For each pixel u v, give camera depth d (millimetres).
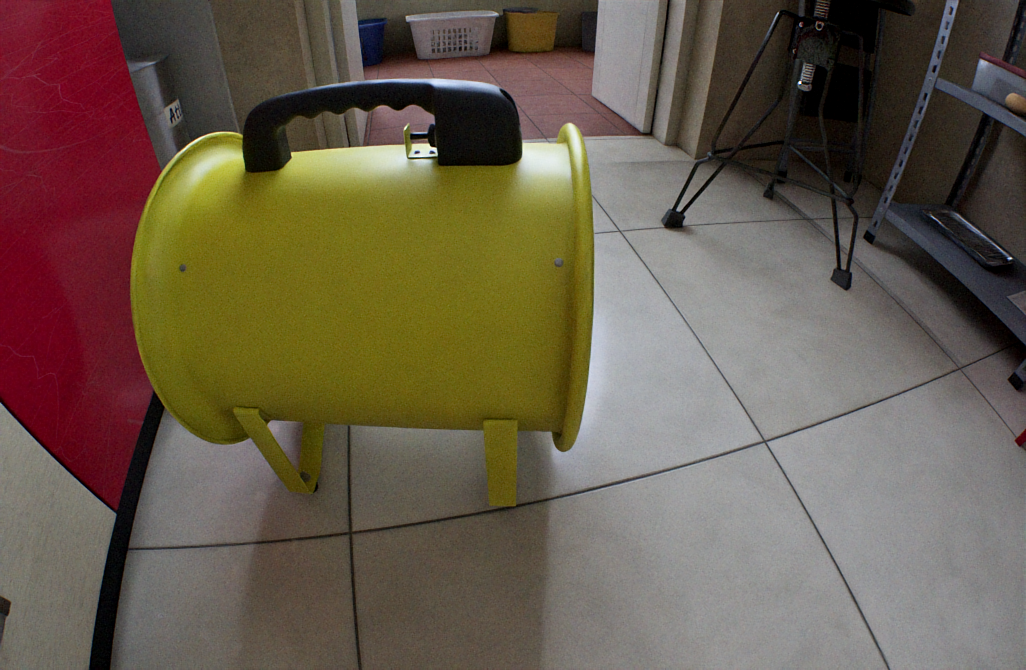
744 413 681
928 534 500
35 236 338
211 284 362
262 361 383
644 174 1310
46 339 351
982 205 998
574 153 371
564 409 414
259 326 369
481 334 370
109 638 382
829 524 534
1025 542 453
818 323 839
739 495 578
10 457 275
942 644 382
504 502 534
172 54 836
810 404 690
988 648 357
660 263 971
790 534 530
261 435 453
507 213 367
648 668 424
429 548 531
